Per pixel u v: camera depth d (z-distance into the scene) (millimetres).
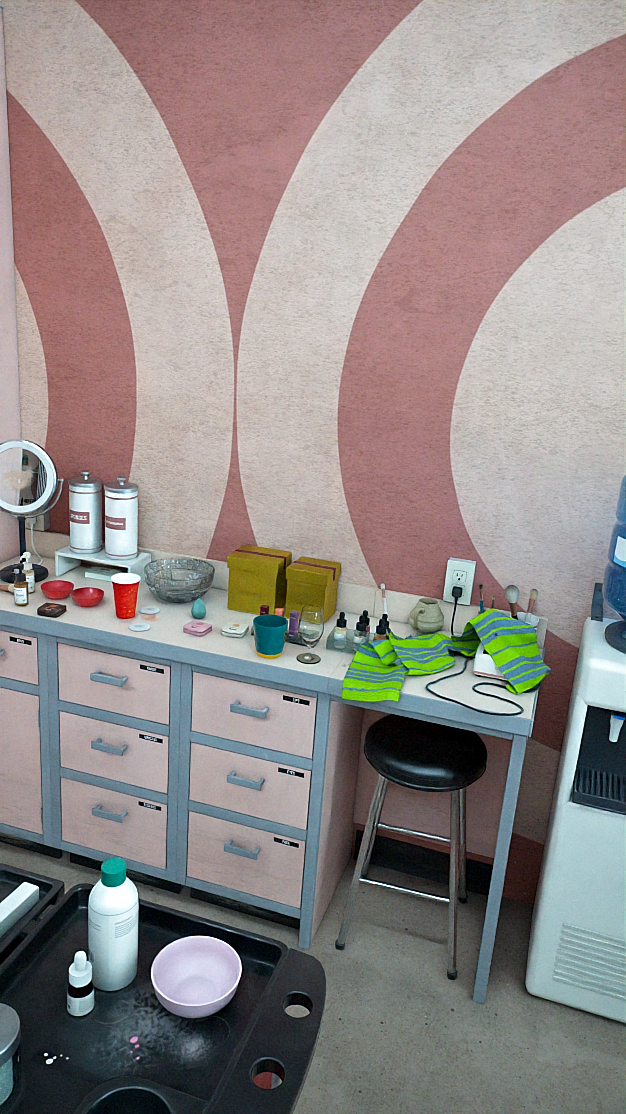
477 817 2487
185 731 2231
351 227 2164
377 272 2174
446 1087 1941
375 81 2054
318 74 2090
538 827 2461
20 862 2558
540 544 2234
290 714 2119
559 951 2119
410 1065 1988
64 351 2517
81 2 2223
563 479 2171
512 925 2448
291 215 2202
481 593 2266
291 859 2240
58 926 1164
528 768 2420
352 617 2412
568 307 2057
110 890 1038
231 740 2198
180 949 1105
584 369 2084
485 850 2509
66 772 2399
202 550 2557
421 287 2150
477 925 2437
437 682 2049
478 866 2555
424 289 2149
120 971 1064
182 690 2199
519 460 2192
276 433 2380
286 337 2295
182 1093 917
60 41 2268
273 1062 964
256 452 2414
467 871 2571
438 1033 2078
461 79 1996
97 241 2390
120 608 2273
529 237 2042
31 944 1108
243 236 2257
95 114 2292
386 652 2119
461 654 2218
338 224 2172
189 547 2568
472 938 2387
